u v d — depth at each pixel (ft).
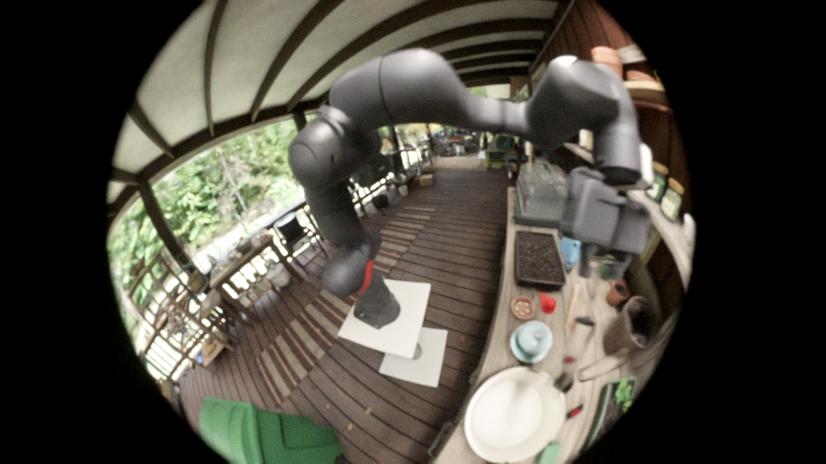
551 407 0.457
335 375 3.130
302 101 6.889
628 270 0.882
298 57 2.988
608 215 0.347
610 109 0.234
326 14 1.470
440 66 0.486
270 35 1.576
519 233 2.225
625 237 0.317
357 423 2.033
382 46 3.934
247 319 4.872
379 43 3.687
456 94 0.576
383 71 0.499
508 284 1.732
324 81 5.539
